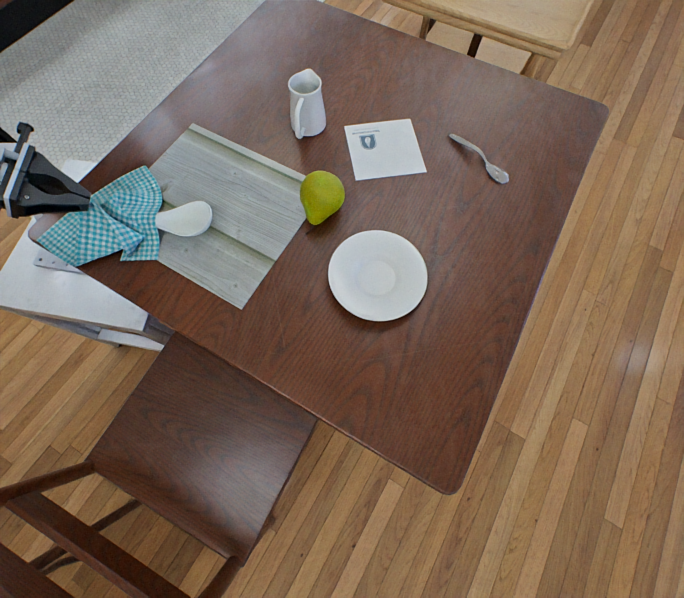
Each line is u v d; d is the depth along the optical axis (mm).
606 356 1214
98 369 1197
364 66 657
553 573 991
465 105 620
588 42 1798
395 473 1082
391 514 1042
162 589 490
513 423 1134
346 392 442
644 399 1162
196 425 700
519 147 586
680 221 1412
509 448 1108
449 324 474
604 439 1119
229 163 570
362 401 438
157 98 1660
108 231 490
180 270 500
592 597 974
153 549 1011
